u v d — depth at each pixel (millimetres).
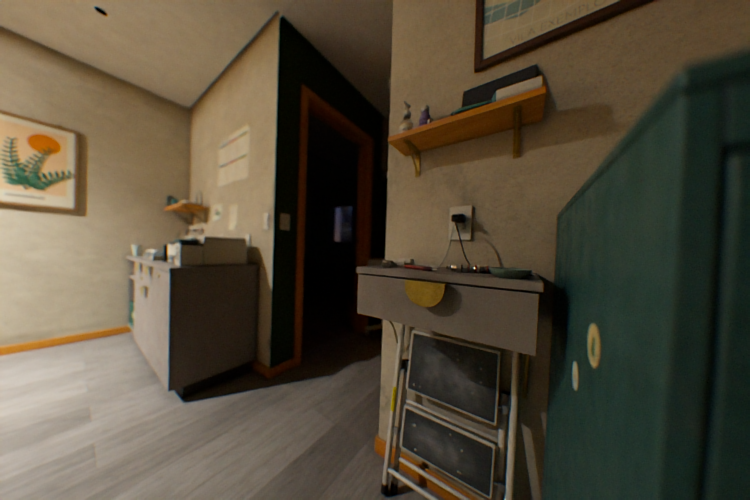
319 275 4534
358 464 901
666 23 498
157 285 1345
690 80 127
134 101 2144
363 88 2070
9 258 1639
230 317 1433
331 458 924
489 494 623
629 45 533
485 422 714
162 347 1263
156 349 1352
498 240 700
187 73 1958
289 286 1595
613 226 222
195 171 2419
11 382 1325
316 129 2808
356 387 1419
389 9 1383
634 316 172
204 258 1344
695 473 125
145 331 1554
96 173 1968
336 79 1911
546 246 628
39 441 943
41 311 1759
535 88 548
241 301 1486
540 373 632
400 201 911
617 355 198
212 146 2132
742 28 437
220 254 1415
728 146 122
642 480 148
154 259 1627
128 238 2144
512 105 571
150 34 1600
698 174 127
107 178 2022
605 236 242
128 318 2134
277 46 1470
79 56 1807
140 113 2181
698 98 127
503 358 687
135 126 2156
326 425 1100
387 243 946
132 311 2056
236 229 1807
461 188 768
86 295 1944
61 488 765
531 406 643
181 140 2450
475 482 644
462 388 708
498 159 701
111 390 1298
